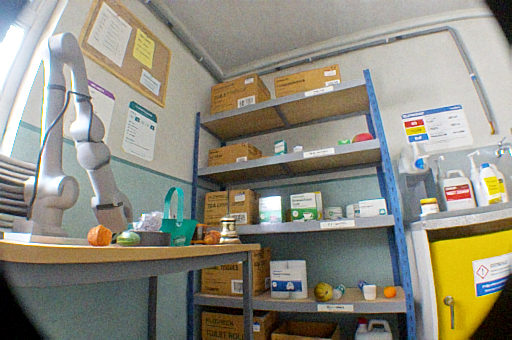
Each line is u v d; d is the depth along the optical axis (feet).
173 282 4.429
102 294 3.087
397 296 3.640
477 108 4.755
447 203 4.019
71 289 2.706
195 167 5.497
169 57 5.287
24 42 2.904
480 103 4.751
